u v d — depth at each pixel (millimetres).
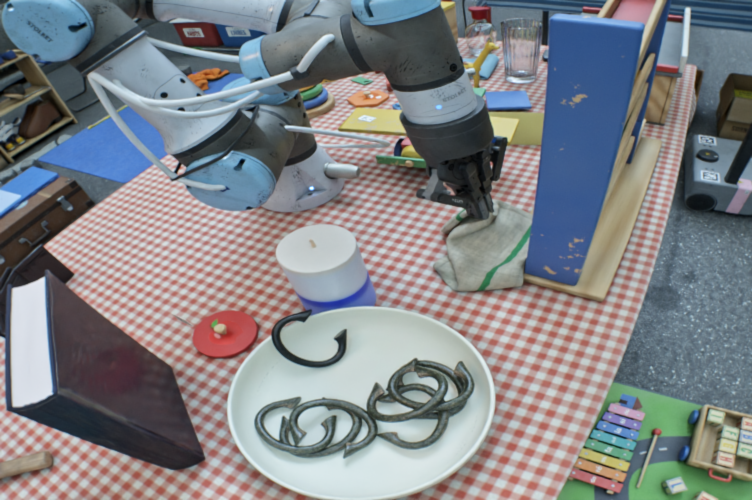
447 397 430
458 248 559
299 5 427
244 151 475
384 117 693
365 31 346
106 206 751
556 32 285
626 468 928
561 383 433
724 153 1496
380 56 360
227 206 514
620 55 277
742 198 1389
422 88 382
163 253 644
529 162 692
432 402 392
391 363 466
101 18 361
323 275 444
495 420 415
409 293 541
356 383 453
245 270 600
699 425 940
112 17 369
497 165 510
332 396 446
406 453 393
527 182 658
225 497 385
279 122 534
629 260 533
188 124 447
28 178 1915
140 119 2585
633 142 606
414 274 561
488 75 906
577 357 451
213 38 3335
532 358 458
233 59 435
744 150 1266
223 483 396
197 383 483
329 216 656
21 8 323
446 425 392
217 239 651
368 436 398
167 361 509
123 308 576
